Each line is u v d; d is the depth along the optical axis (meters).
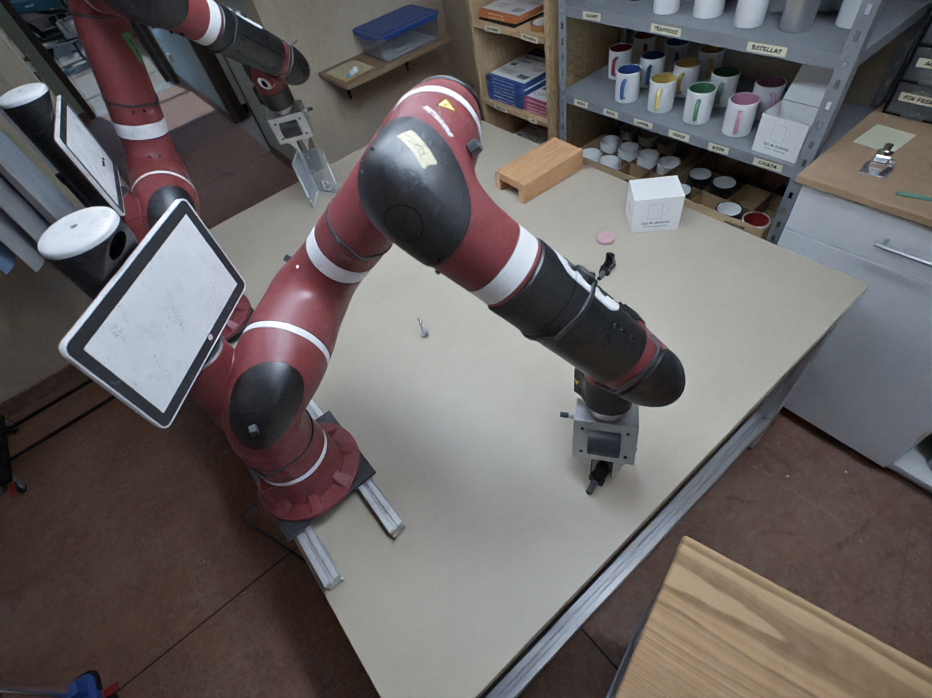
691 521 1.562
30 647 1.642
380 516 0.895
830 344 1.398
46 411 2.337
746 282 1.148
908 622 1.313
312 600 1.593
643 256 1.258
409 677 0.755
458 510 0.910
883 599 1.353
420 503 0.931
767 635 0.618
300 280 0.743
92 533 1.879
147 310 0.562
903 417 1.354
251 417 0.671
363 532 0.912
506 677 1.192
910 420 1.343
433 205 0.425
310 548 0.879
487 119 2.232
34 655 1.623
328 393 1.137
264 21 2.147
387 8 2.449
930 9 1.194
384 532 0.906
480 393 1.069
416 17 2.327
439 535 0.886
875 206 1.090
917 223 1.060
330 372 1.177
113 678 1.540
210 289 0.664
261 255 1.531
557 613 0.789
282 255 1.513
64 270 0.503
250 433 0.665
